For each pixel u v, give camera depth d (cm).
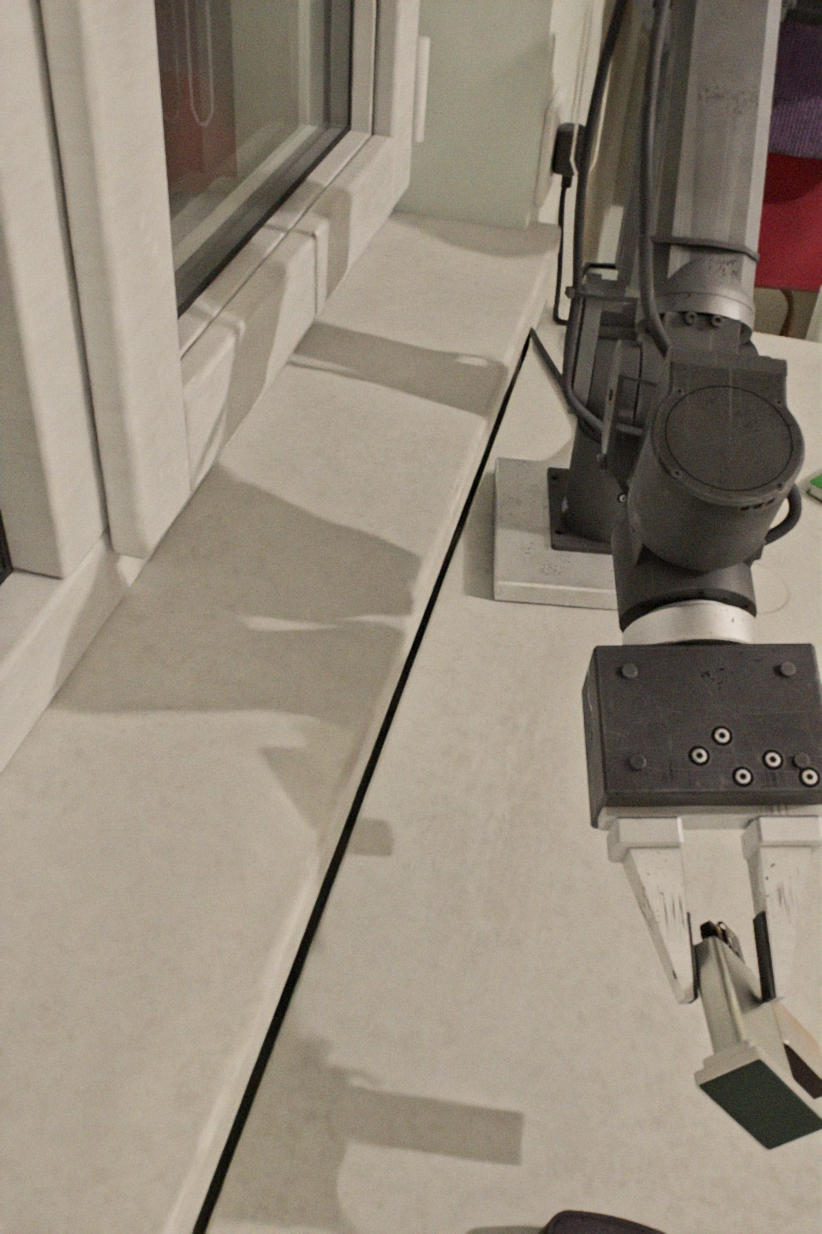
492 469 93.0
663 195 54.2
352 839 64.2
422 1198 49.6
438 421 77.1
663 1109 53.2
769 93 54.2
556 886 62.5
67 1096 41.0
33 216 45.0
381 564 65.2
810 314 249.4
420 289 92.2
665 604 48.8
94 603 58.1
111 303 49.0
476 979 57.9
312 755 54.0
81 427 52.7
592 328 73.3
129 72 45.6
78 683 56.8
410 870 62.8
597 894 62.2
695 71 54.0
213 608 61.6
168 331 54.7
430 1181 50.2
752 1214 49.8
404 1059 54.5
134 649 58.8
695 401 44.5
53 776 52.2
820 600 82.4
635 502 46.9
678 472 43.1
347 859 63.2
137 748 53.8
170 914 47.0
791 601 82.2
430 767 68.5
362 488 70.7
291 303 72.6
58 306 48.4
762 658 46.6
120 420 52.7
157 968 45.1
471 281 93.9
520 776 68.4
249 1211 48.9
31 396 48.3
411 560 65.6
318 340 84.9
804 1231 49.3
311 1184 49.9
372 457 73.4
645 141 53.4
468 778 68.0
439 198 102.6
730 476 43.0
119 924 46.5
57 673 55.5
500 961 58.8
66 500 52.8
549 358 106.2
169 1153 39.7
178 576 63.4
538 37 92.2
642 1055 55.2
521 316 89.6
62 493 52.2
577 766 69.2
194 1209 39.8
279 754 54.0
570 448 96.0
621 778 44.6
